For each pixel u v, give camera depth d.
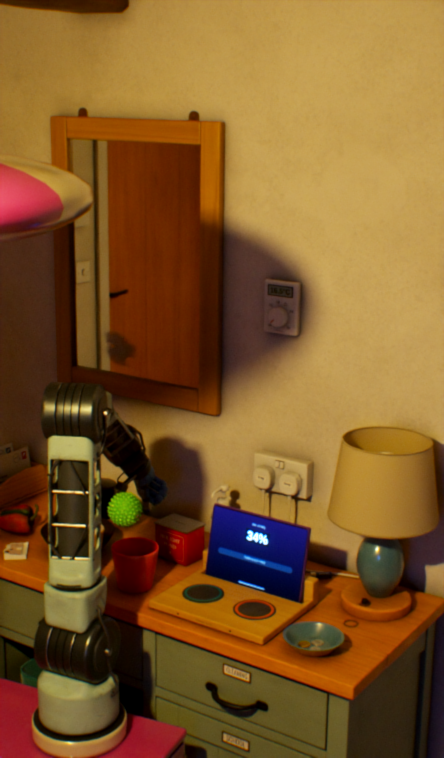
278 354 2.545
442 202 2.242
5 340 3.041
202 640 2.235
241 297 2.569
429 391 2.349
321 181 2.387
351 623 2.289
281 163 2.433
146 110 2.608
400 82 2.238
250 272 2.540
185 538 2.529
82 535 2.051
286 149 2.419
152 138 2.584
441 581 2.431
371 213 2.336
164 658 2.339
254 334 2.571
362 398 2.445
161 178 2.611
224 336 2.620
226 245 2.562
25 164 1.559
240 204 2.516
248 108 2.451
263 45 2.396
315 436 2.536
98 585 2.092
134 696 2.742
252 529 2.403
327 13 2.296
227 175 2.519
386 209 2.315
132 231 2.694
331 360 2.469
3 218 1.410
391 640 2.221
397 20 2.214
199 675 2.292
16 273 2.963
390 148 2.281
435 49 2.182
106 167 2.697
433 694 2.505
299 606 2.317
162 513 2.851
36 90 2.786
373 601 2.332
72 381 2.898
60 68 2.727
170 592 2.373
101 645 2.098
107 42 2.630
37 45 2.753
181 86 2.538
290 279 2.484
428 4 2.171
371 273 2.367
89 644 2.069
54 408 2.004
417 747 2.477
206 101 2.509
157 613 2.320
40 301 2.935
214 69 2.479
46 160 2.817
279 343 2.537
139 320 2.741
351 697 2.055
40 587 2.476
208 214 2.540
